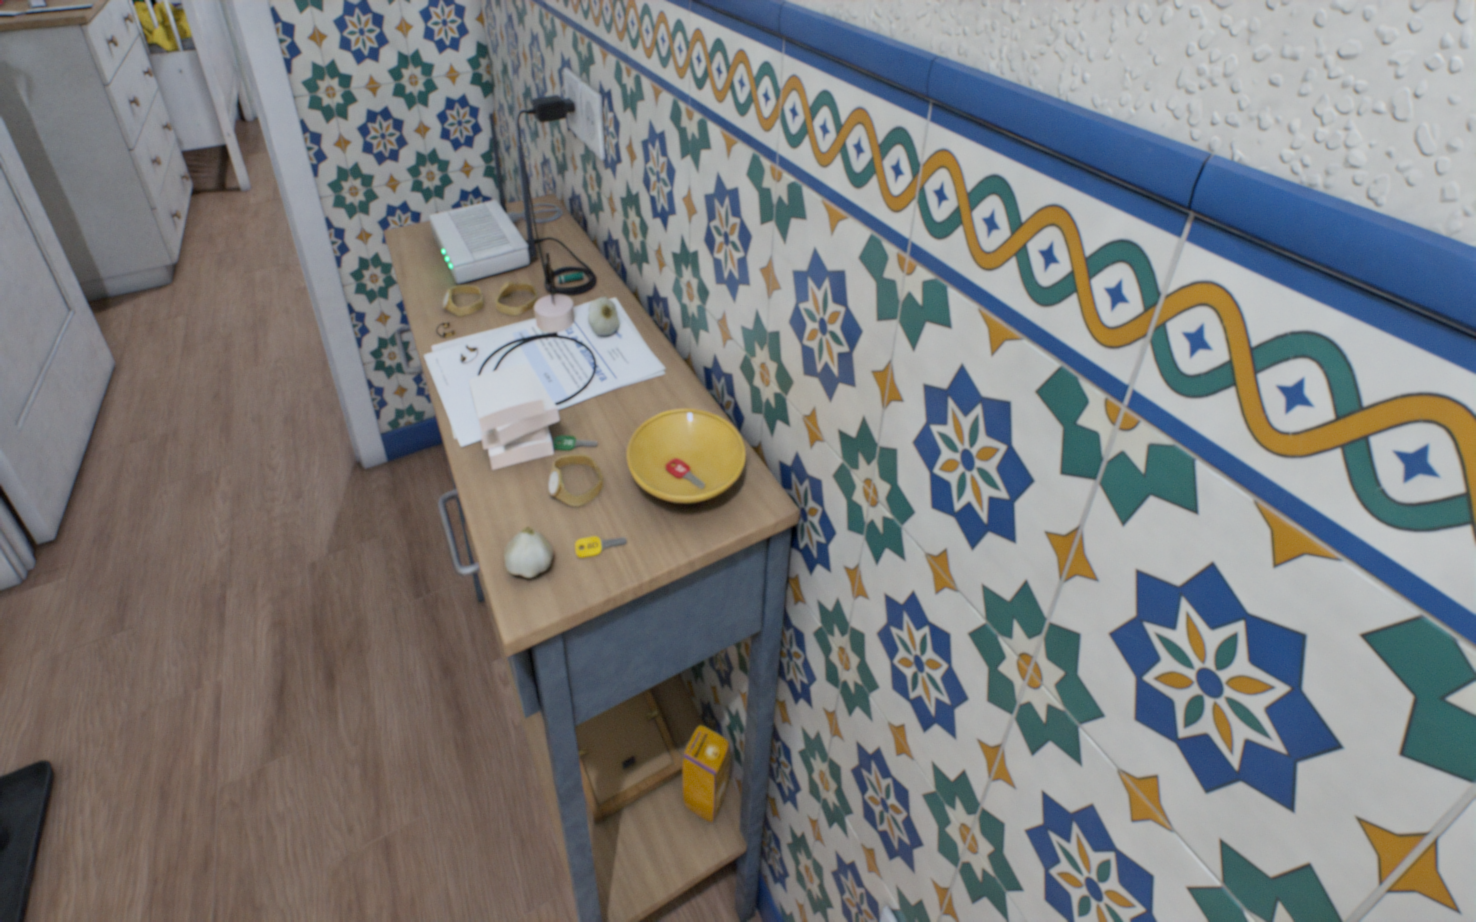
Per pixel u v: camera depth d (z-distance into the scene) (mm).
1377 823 345
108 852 1336
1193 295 370
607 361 996
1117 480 435
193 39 3415
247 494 2050
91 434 2246
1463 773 309
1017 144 448
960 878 683
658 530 765
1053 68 415
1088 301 427
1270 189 325
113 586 1801
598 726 1257
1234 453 369
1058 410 464
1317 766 365
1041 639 522
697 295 949
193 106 3488
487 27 1741
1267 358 345
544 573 720
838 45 574
